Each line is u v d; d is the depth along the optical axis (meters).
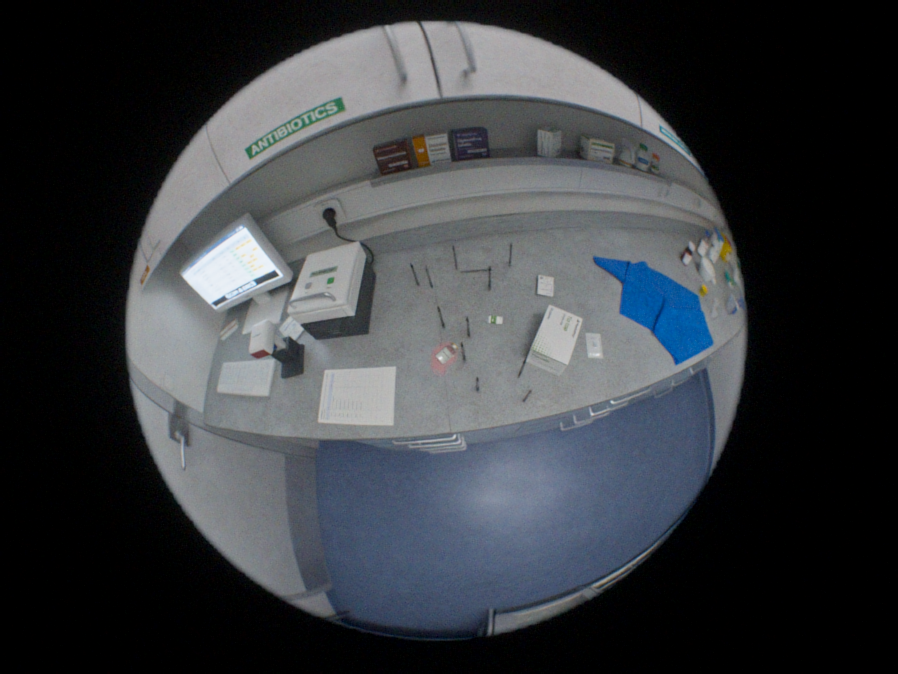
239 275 0.636
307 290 0.596
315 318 0.605
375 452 1.360
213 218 0.565
